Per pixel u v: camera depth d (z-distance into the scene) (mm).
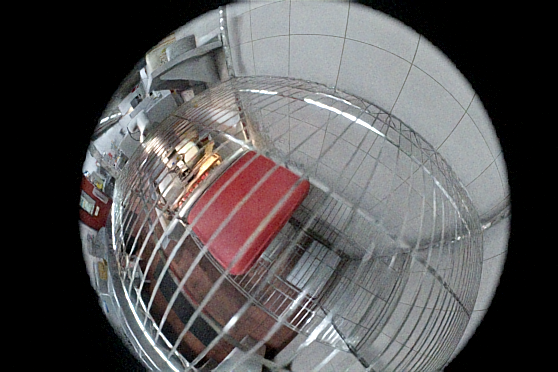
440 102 77
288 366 528
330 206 739
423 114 135
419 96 110
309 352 560
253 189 94
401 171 296
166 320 846
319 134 397
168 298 1014
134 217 1361
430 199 269
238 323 1052
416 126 172
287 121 424
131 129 206
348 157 401
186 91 384
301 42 135
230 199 452
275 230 434
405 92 129
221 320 1041
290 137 490
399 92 139
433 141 160
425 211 311
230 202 448
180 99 576
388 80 132
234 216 429
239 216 429
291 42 141
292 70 230
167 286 1085
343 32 72
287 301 1192
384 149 288
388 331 284
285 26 87
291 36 121
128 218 1190
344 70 172
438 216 272
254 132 593
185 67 157
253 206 445
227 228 412
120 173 121
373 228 618
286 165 108
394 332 254
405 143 228
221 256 377
